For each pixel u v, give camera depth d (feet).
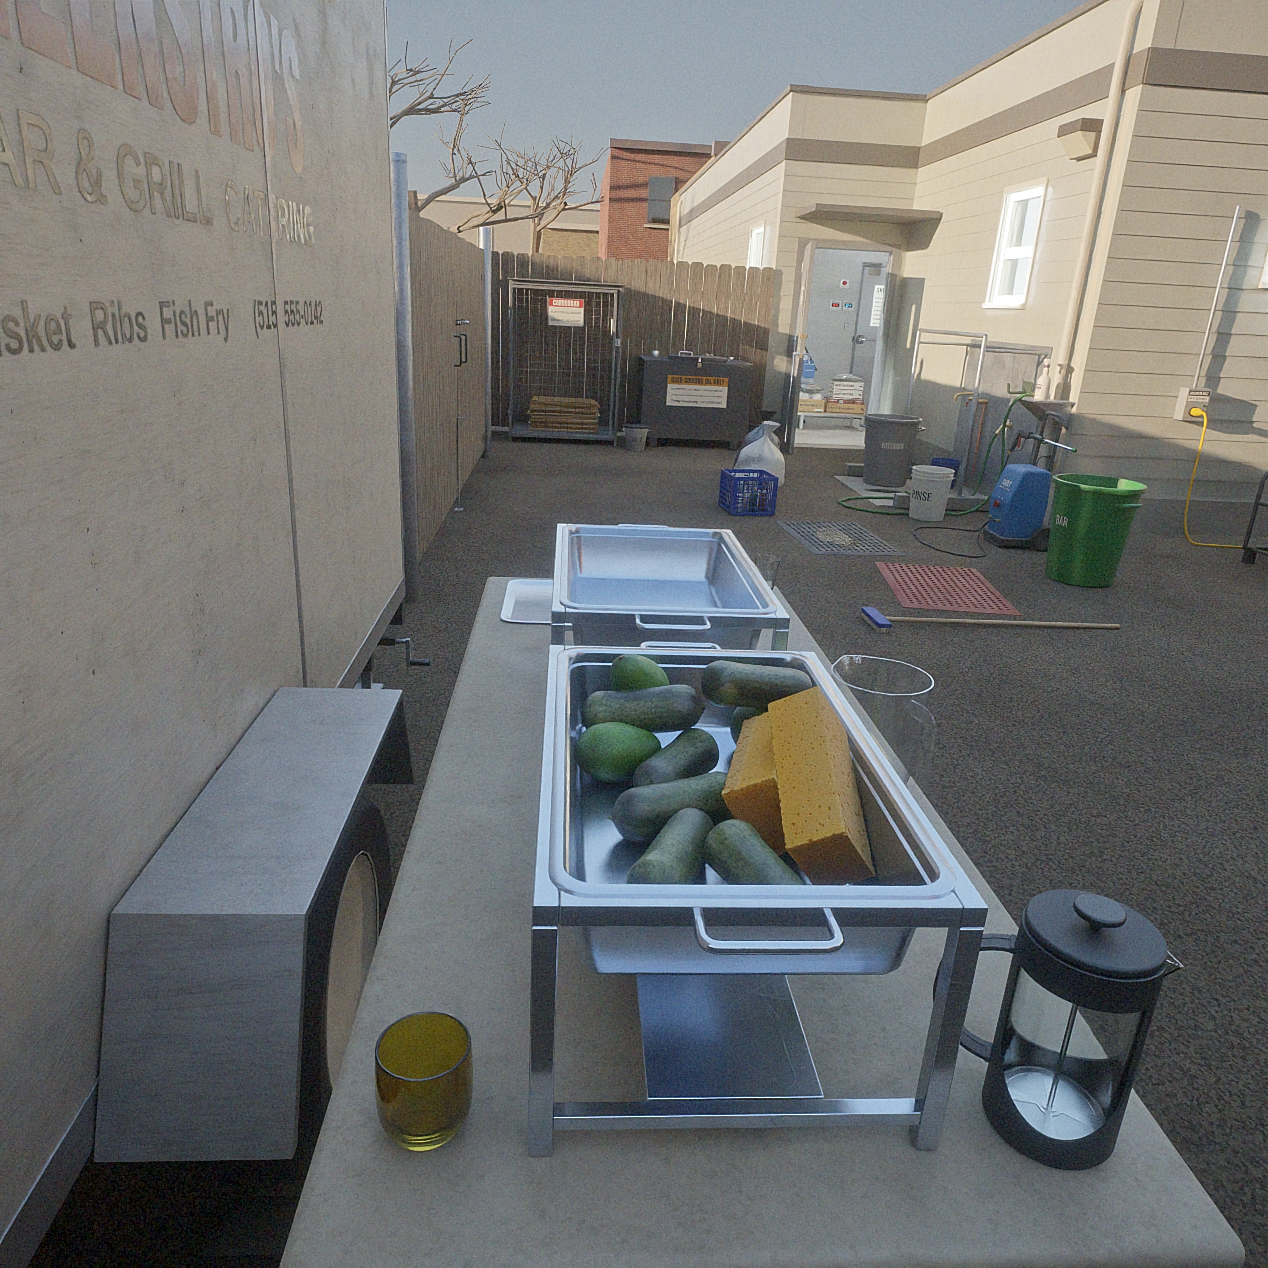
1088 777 10.183
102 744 3.640
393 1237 2.287
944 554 19.487
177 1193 5.012
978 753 10.608
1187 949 7.435
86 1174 5.090
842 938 2.220
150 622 4.035
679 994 2.954
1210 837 9.105
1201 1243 2.386
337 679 7.425
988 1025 3.079
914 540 20.567
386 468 9.205
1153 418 21.774
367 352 8.204
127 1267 4.625
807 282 29.957
